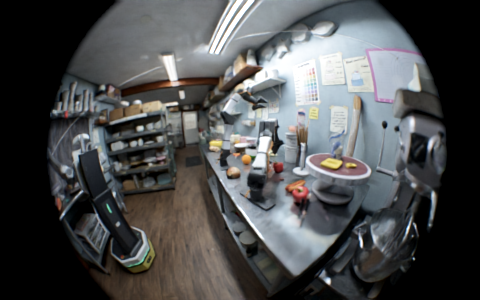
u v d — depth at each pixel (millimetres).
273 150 963
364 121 572
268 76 1175
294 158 1009
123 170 1707
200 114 6715
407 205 179
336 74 665
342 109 714
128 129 1821
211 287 603
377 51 270
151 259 683
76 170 233
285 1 452
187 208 1740
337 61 609
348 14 258
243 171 910
